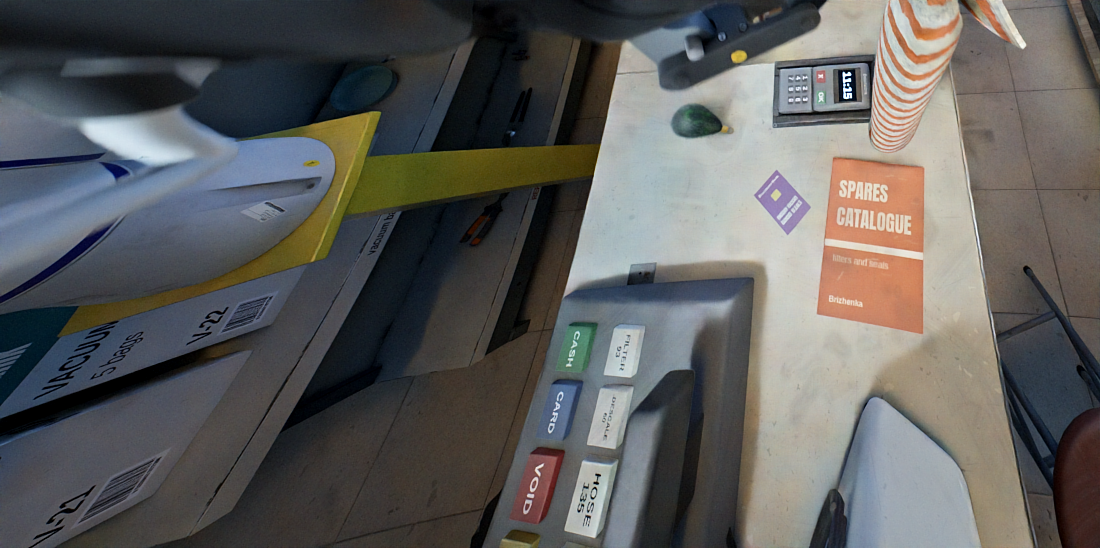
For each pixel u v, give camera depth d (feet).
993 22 0.753
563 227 4.857
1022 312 4.032
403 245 4.292
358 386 4.016
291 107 3.701
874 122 1.347
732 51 0.365
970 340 1.511
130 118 0.243
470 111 4.828
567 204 4.949
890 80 0.836
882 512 1.050
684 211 1.791
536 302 4.614
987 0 0.680
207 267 1.878
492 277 4.268
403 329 4.217
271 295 3.229
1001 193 4.410
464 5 0.204
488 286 4.243
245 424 3.052
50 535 2.797
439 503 4.176
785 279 1.647
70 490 2.811
